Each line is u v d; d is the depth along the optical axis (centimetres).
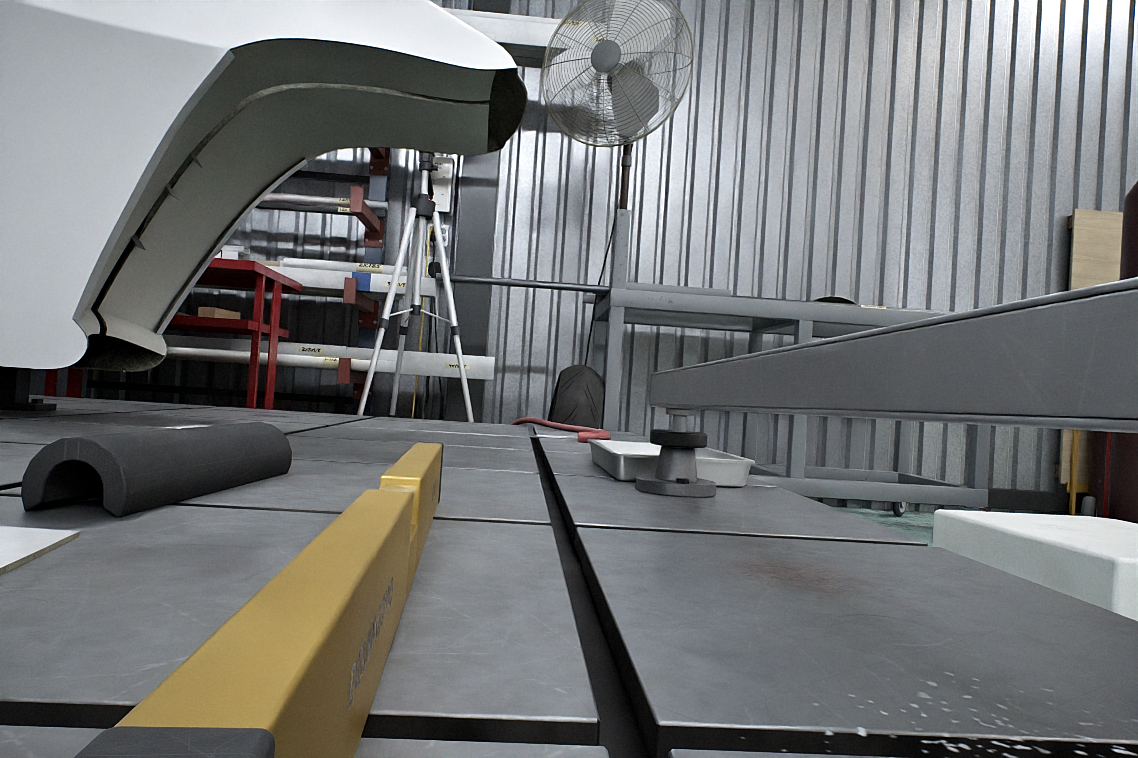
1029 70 431.5
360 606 20.5
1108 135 431.5
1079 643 37.9
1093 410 21.9
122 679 26.0
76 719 24.2
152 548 45.0
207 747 10.7
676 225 414.6
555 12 412.3
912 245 423.0
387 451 116.9
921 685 30.5
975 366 27.7
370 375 300.0
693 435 86.4
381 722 24.9
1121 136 434.4
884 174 425.0
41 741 21.5
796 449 322.1
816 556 55.8
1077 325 22.7
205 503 61.5
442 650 30.9
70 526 49.5
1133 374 20.6
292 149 173.8
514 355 407.7
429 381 401.4
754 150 418.1
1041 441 426.2
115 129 121.4
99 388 395.7
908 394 32.3
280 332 308.7
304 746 14.1
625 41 302.8
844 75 423.9
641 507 74.9
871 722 26.5
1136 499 269.9
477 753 22.4
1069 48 430.9
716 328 387.6
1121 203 432.7
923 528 359.6
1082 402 22.3
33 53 115.8
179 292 165.7
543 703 26.3
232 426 74.9
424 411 382.7
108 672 26.6
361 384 380.9
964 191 425.5
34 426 120.2
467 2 409.3
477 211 390.8
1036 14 432.3
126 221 127.8
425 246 405.9
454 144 175.6
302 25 123.7
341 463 96.3
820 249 419.6
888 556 57.7
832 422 418.3
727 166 417.0
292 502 64.4
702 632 35.6
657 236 415.8
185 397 396.2
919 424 423.7
